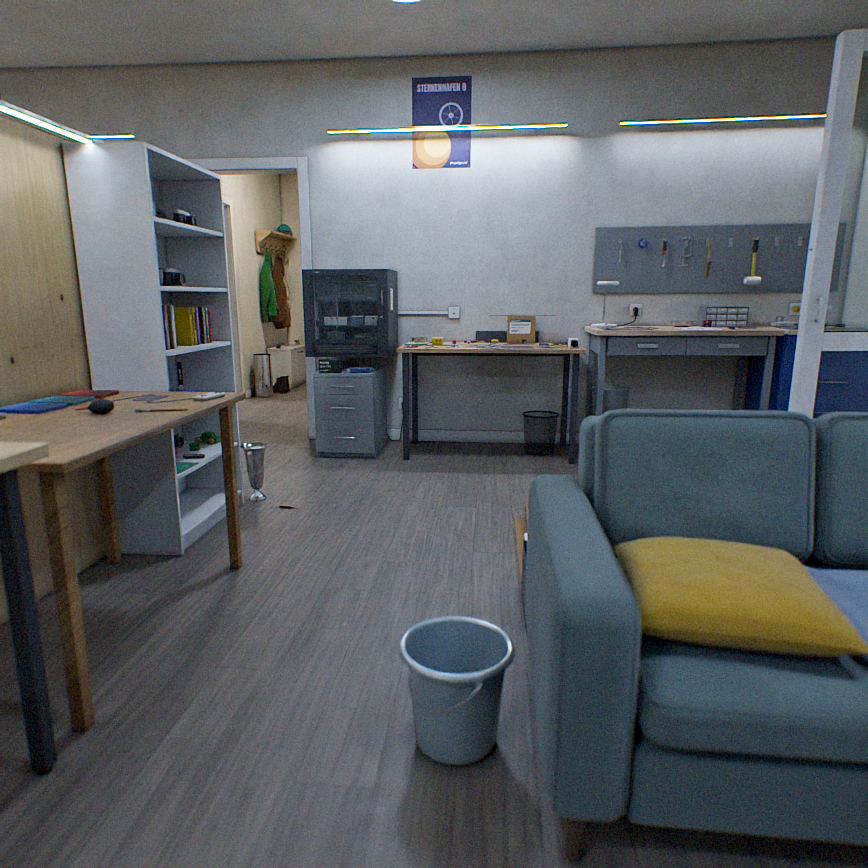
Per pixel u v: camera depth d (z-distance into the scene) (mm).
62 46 4350
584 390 4859
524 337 4658
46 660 2030
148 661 2018
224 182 6523
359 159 4666
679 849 1336
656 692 1176
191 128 4737
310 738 1664
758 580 1294
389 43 4262
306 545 2945
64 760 1596
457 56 4458
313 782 1515
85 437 1775
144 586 2538
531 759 1588
